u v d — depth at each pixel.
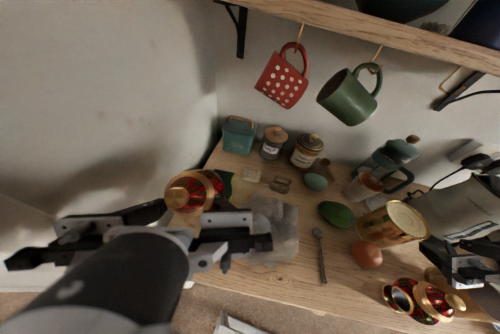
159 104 0.270
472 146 0.473
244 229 0.123
